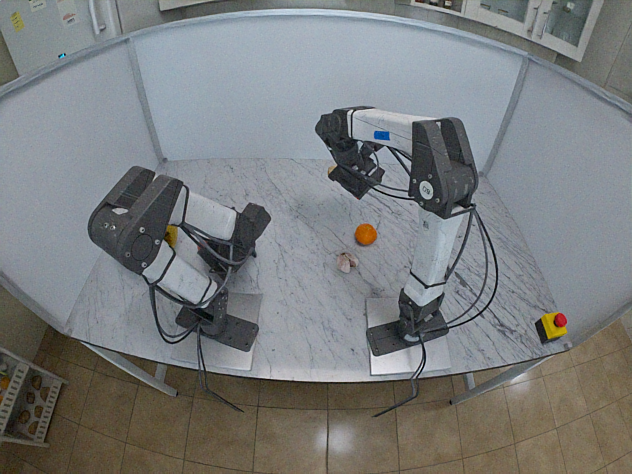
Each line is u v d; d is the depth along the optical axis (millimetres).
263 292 685
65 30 661
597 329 442
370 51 781
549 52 1181
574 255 575
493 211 925
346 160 594
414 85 854
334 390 1214
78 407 979
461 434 1004
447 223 376
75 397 1013
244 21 712
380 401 1168
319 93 905
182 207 358
